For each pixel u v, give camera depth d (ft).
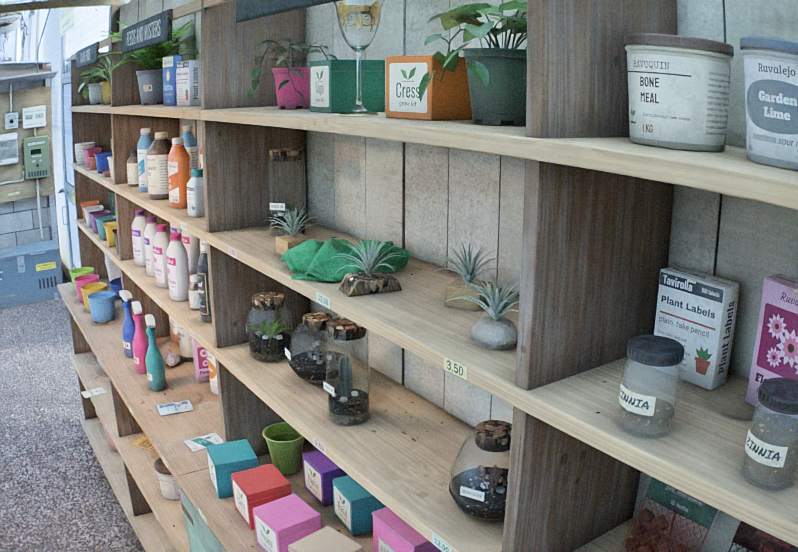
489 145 2.781
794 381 2.098
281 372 5.543
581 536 3.368
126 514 9.817
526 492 3.018
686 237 3.140
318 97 4.414
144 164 7.816
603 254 2.939
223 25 5.368
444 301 4.001
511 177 4.054
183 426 7.001
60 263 22.558
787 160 2.033
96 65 11.283
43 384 14.853
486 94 3.214
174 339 9.216
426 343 3.375
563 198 2.726
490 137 2.769
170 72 7.013
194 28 8.077
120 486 10.501
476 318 3.724
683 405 2.693
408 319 3.704
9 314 19.451
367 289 4.097
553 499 3.146
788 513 1.895
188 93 6.562
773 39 1.938
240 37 5.476
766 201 1.832
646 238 3.092
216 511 5.580
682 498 3.189
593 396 2.800
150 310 9.269
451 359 3.209
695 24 2.862
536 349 2.831
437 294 4.128
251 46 5.549
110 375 8.167
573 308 2.904
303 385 5.315
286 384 5.327
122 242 8.841
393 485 3.998
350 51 5.266
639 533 3.225
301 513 5.051
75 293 11.362
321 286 4.269
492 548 3.414
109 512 10.320
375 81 4.356
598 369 3.065
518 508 3.016
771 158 2.083
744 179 1.882
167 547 9.091
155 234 8.033
